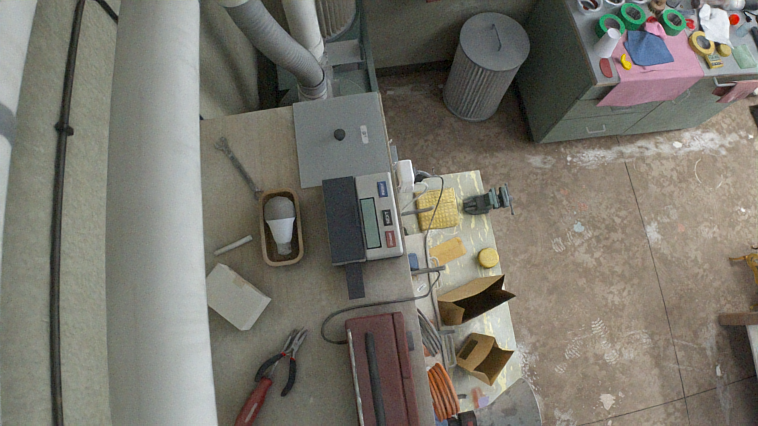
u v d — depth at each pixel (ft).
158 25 1.156
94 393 1.452
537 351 7.270
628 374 7.142
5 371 1.061
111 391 0.927
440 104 8.460
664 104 6.631
